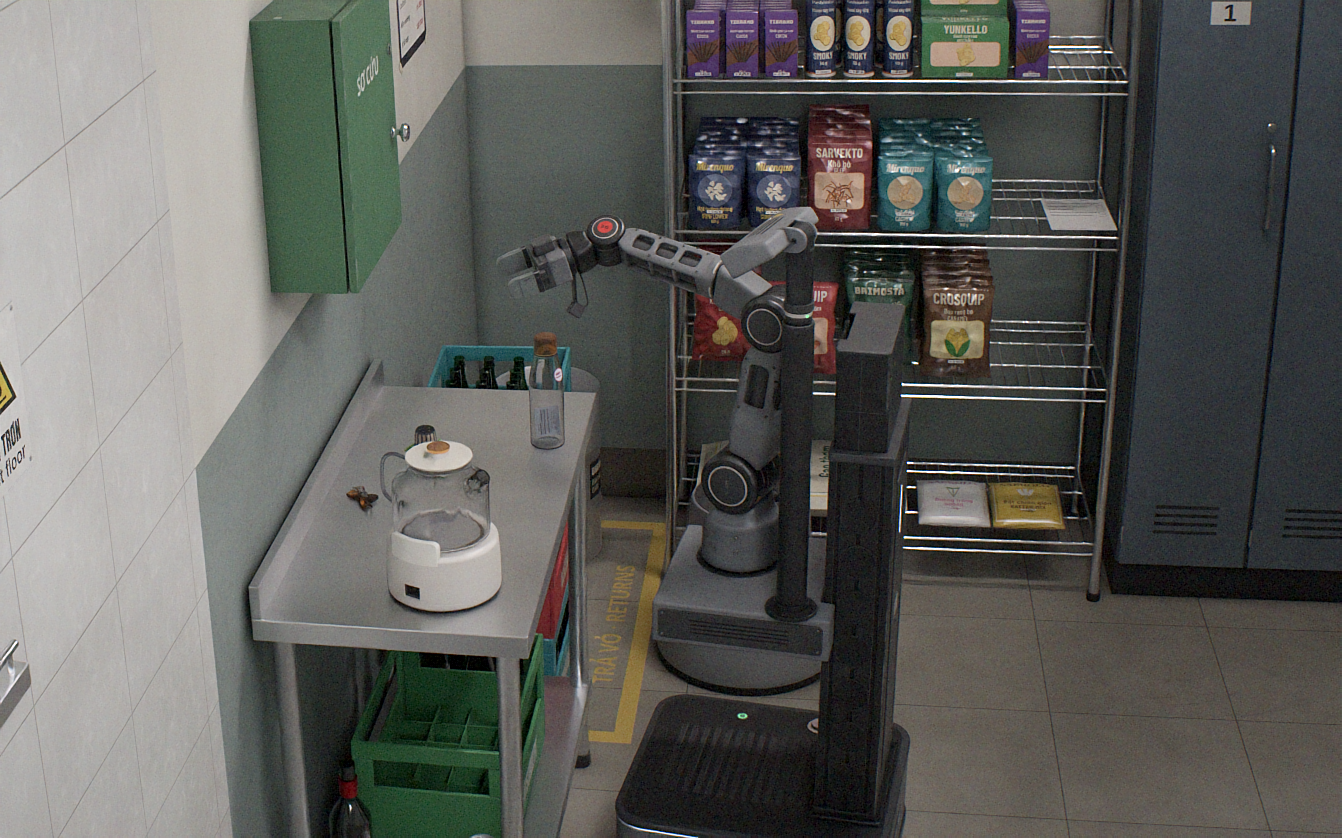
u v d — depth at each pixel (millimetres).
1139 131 4327
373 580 3254
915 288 4880
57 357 2375
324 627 3134
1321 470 4291
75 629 2445
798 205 4481
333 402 3717
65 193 2391
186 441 2863
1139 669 4255
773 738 3730
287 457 3405
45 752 2352
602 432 5251
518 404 3871
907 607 4616
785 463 3218
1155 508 4433
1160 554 4467
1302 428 4272
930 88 4701
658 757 3712
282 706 3236
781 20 4329
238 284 3102
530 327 5205
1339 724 3966
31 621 2306
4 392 2219
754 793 3569
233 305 3078
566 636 4410
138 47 2634
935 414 4977
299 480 3486
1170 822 3731
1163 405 4347
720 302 3344
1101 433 4828
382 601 3186
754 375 3354
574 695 4042
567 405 3846
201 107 2904
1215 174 4142
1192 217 4187
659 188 4979
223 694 3062
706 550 3490
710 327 4690
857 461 3229
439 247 4709
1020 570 4723
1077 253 4734
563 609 4318
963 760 4010
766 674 4309
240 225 3107
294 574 3297
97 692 2522
